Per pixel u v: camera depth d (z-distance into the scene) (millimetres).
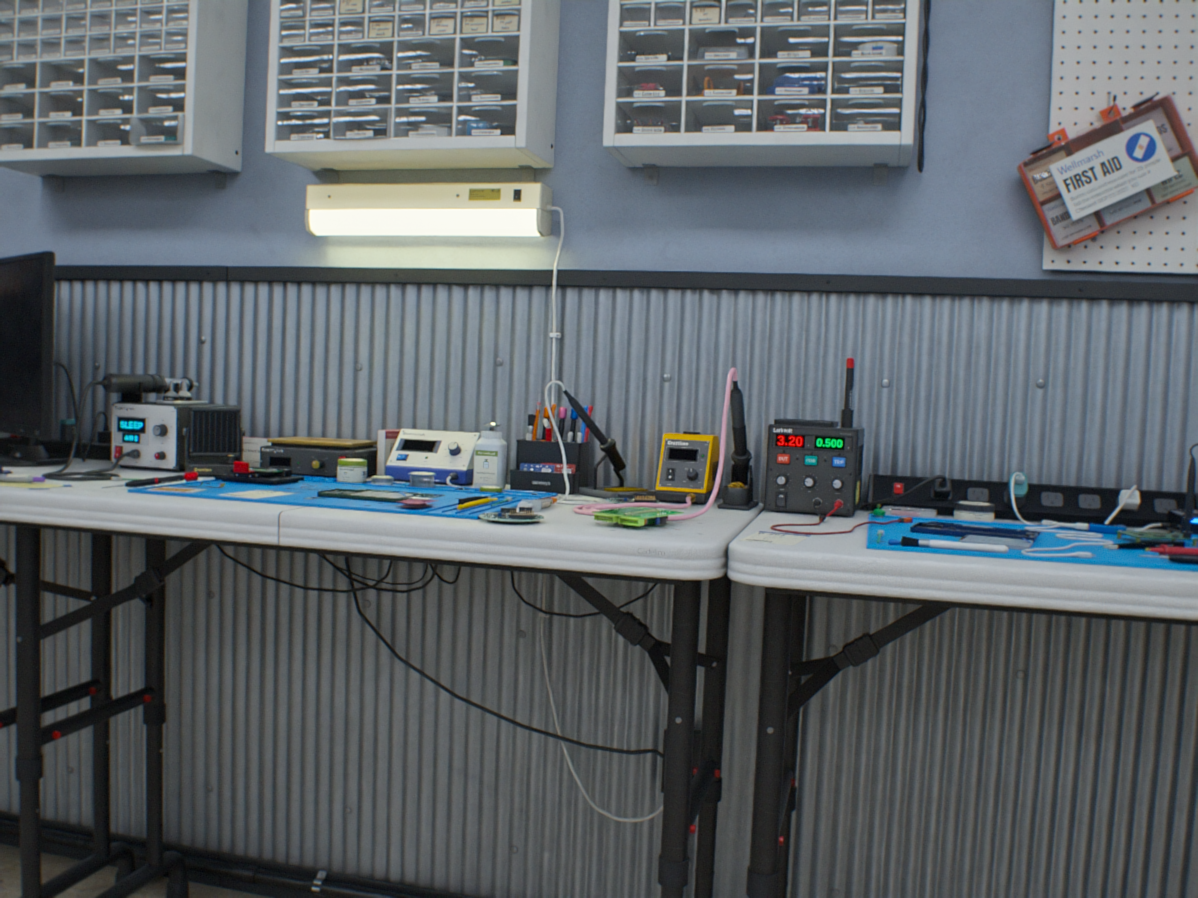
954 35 1836
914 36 1691
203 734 2235
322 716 2161
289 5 1976
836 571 1293
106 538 2069
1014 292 1802
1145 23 1744
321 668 2156
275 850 2203
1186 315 1750
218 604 2212
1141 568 1270
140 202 2231
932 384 1858
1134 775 1804
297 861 2197
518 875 2080
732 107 1819
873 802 1911
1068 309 1795
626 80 1865
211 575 2205
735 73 1823
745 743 1965
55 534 2297
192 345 2193
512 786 2074
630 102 1816
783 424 1730
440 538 1411
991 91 1826
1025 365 1816
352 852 2164
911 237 1870
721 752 1803
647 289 1967
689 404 1958
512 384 2033
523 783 2070
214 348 2179
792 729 1763
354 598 2098
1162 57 1741
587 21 1988
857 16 1715
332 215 2053
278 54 1957
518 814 2072
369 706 2138
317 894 2148
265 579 2176
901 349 1864
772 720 1436
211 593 2205
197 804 2241
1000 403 1827
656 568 1345
